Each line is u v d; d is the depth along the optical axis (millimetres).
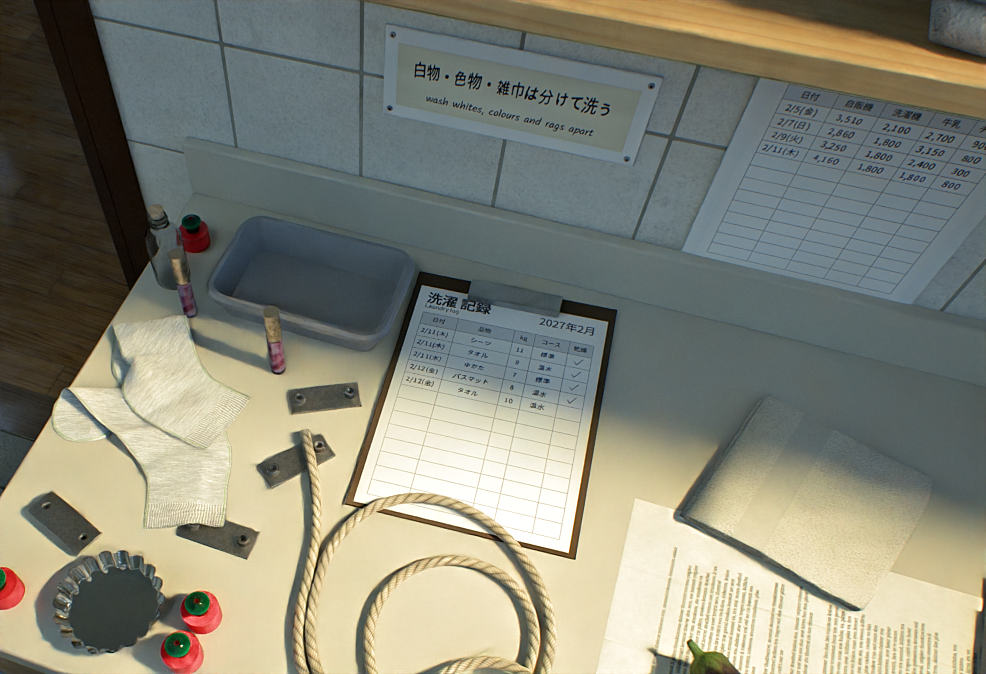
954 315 820
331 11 787
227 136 957
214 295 892
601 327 907
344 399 869
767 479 798
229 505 815
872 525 775
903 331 840
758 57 444
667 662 730
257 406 871
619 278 908
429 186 917
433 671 731
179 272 868
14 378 1975
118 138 1010
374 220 961
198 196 1024
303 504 814
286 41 830
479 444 839
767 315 881
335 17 791
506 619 752
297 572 779
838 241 798
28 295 2100
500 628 748
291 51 837
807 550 761
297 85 868
